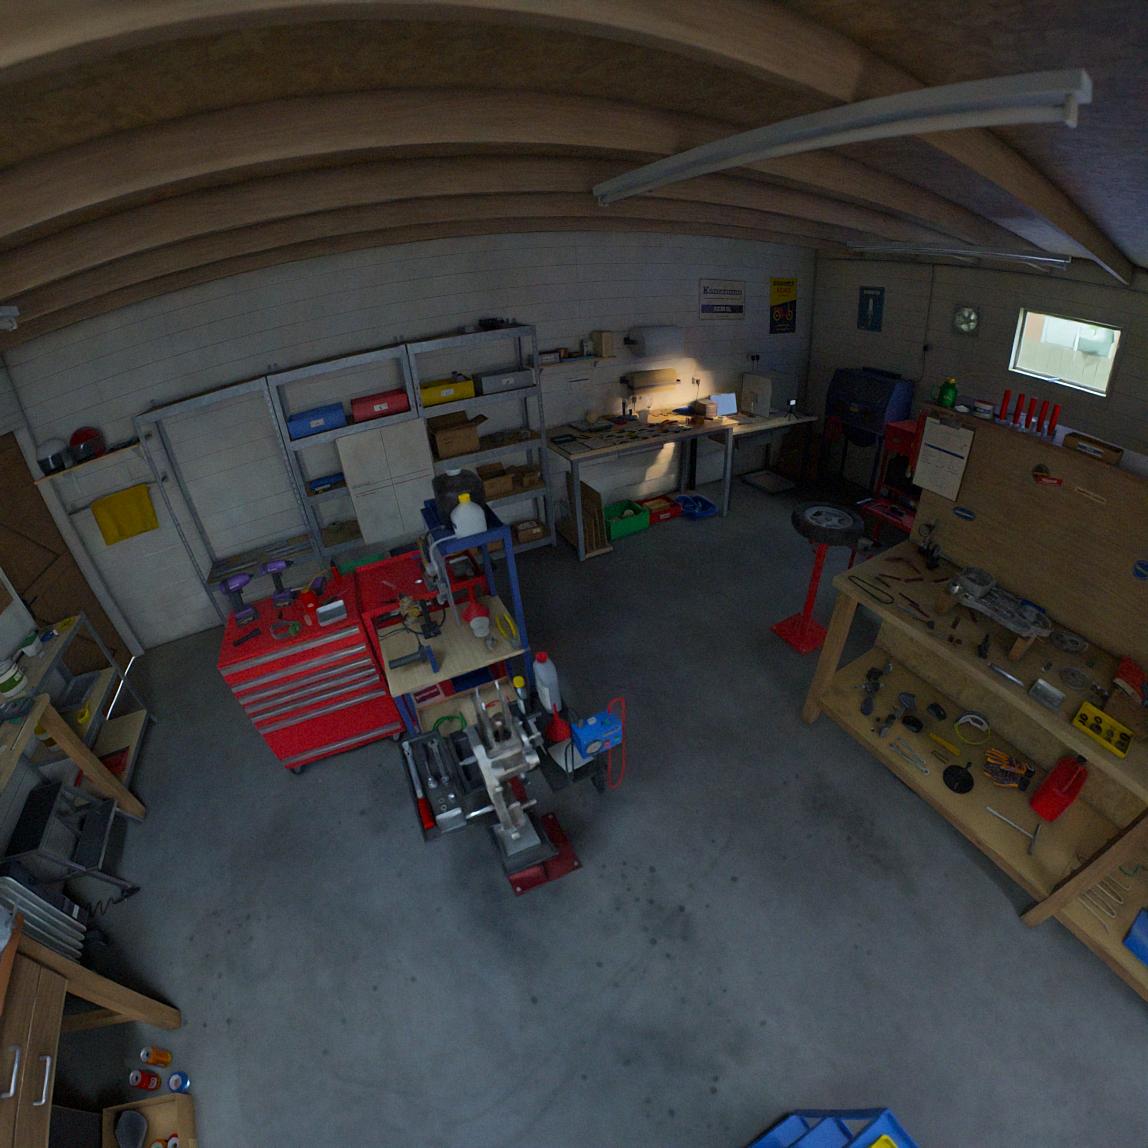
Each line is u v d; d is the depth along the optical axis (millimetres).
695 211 2401
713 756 2233
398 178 1309
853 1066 1025
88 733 1775
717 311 4136
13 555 1898
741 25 509
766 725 2358
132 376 2340
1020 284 2667
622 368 4010
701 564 3714
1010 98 427
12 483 1961
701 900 1635
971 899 1404
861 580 1862
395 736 2374
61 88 362
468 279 3118
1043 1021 939
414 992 1359
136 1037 1021
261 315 2600
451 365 3373
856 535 2348
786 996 1273
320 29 494
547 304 3462
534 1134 964
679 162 1113
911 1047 1025
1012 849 1358
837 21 529
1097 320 2247
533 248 3199
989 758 1683
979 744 1803
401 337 3108
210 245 1507
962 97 481
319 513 3405
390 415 3001
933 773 1733
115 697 2652
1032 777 1592
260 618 2003
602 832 1938
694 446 4663
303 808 2036
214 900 1578
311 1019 1230
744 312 4267
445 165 1350
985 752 1760
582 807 2053
